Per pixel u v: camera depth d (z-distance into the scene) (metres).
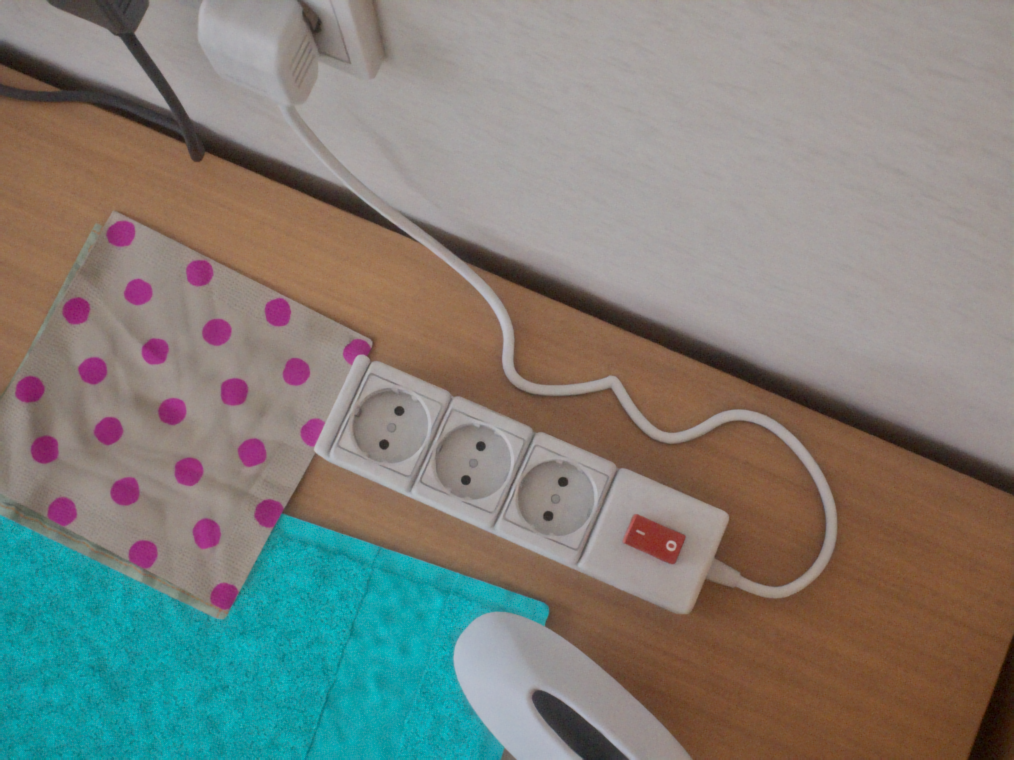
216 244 0.730
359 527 0.705
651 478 0.711
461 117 0.544
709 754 0.688
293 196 0.734
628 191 0.545
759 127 0.430
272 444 0.710
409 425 0.682
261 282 0.726
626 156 0.507
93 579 0.696
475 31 0.453
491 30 0.447
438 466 0.679
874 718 0.691
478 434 0.682
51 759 0.681
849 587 0.702
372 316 0.724
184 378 0.715
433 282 0.727
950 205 0.426
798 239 0.515
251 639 0.692
